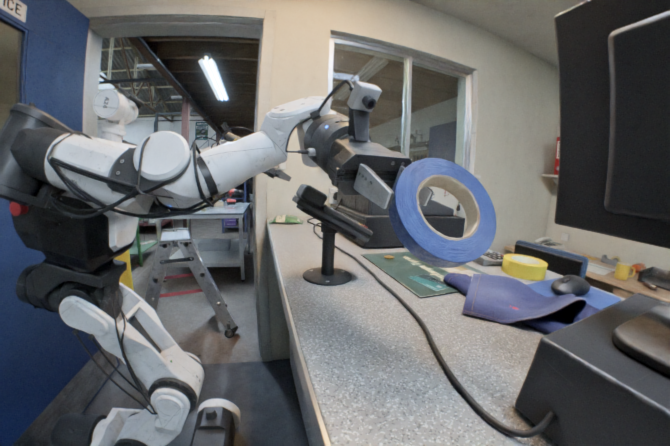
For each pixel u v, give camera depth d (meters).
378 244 0.832
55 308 0.493
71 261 0.458
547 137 1.886
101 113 0.439
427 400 0.234
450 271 0.624
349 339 0.347
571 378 0.158
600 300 0.429
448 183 0.297
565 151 0.276
